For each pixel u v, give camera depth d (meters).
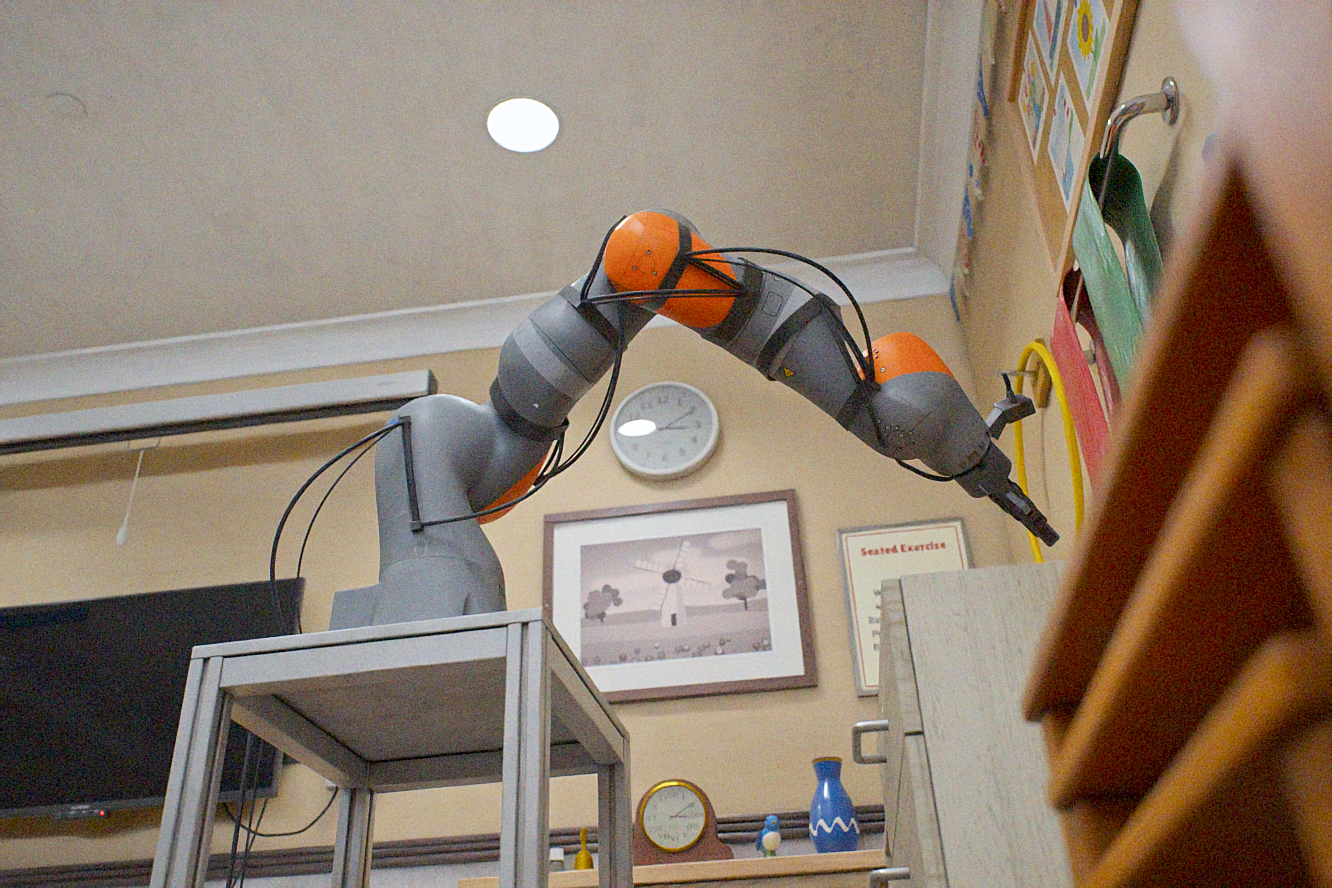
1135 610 0.397
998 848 1.038
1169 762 0.515
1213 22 0.225
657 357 3.407
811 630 2.910
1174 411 0.379
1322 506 0.264
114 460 3.496
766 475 3.154
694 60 2.756
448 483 1.600
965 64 2.730
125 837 2.886
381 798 2.845
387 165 3.003
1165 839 0.386
